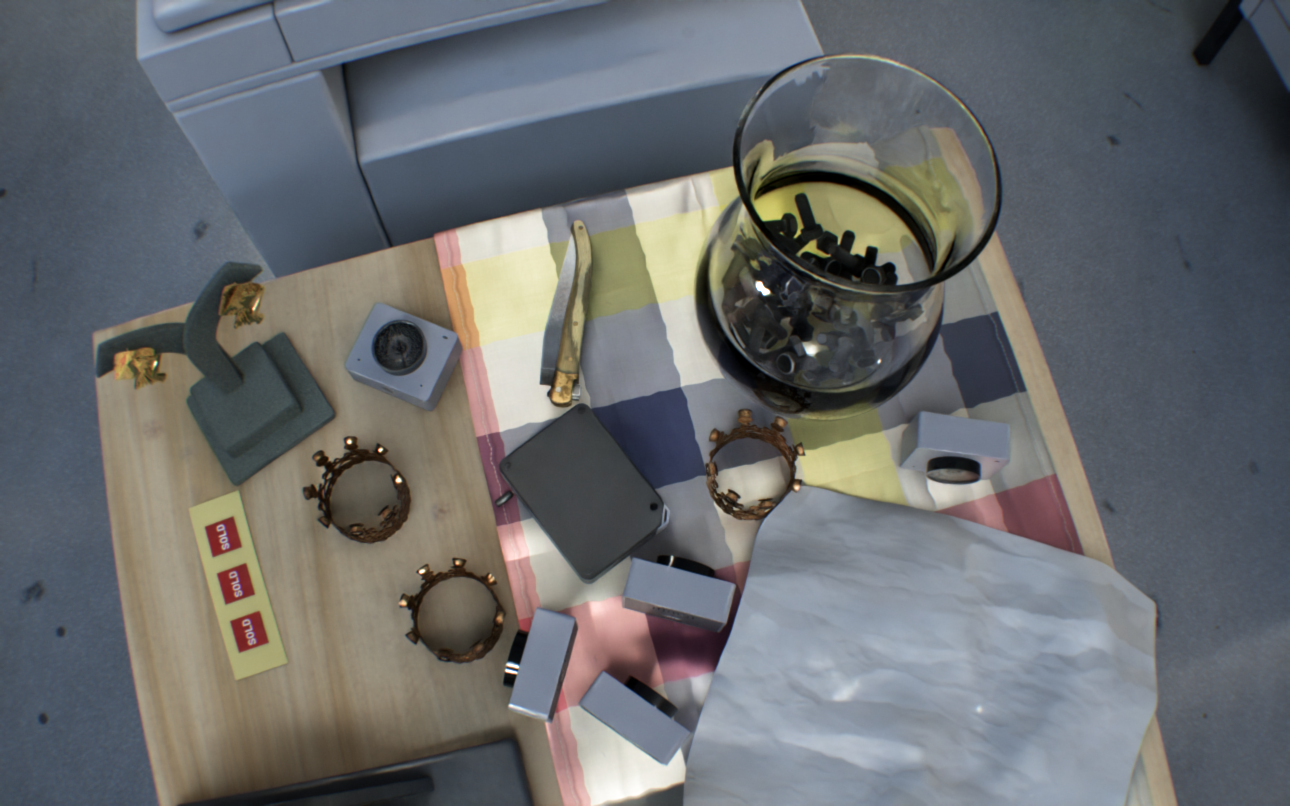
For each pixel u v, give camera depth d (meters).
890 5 1.853
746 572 0.640
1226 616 1.548
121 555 0.642
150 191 1.742
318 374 0.676
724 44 0.857
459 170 0.879
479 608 0.636
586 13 0.865
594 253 0.698
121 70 1.816
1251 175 1.774
